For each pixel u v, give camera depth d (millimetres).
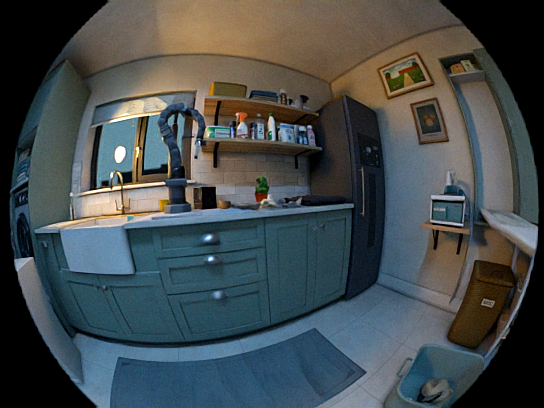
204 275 770
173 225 689
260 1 515
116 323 503
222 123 1296
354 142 1119
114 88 746
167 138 728
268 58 1331
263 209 969
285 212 908
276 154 1522
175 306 693
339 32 827
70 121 447
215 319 800
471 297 325
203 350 744
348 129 1125
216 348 784
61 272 309
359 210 1176
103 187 975
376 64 1061
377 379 408
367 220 1235
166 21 472
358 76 1340
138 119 1067
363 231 1221
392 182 1290
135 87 869
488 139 308
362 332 837
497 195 316
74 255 389
